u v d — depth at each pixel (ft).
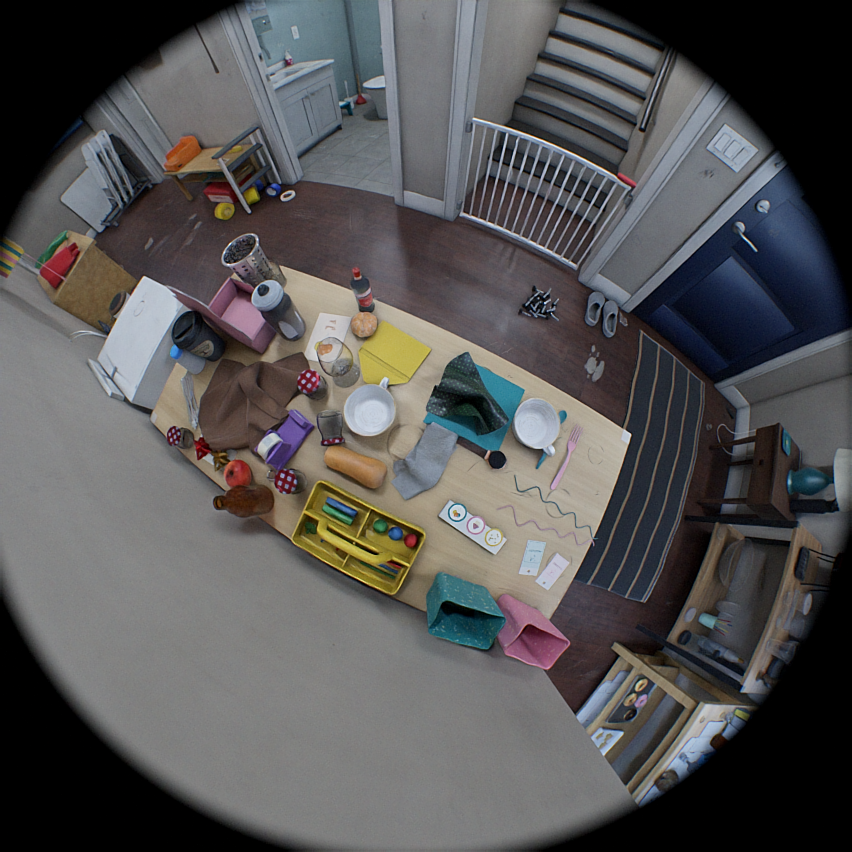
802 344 2.113
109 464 1.147
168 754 0.227
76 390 1.406
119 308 3.245
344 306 2.332
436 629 1.440
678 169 1.902
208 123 3.799
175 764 0.217
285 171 5.363
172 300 2.322
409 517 2.021
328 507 1.974
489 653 1.629
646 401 4.612
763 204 1.362
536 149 4.940
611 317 4.918
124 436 1.588
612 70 3.045
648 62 2.551
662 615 3.768
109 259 3.282
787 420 2.866
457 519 1.973
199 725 0.348
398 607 1.896
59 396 1.118
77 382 1.514
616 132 4.041
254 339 2.070
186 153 4.314
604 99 3.664
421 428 2.137
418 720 0.774
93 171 4.204
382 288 5.070
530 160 5.182
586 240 5.360
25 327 1.217
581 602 3.979
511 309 4.969
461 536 1.990
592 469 2.058
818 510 1.621
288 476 1.863
